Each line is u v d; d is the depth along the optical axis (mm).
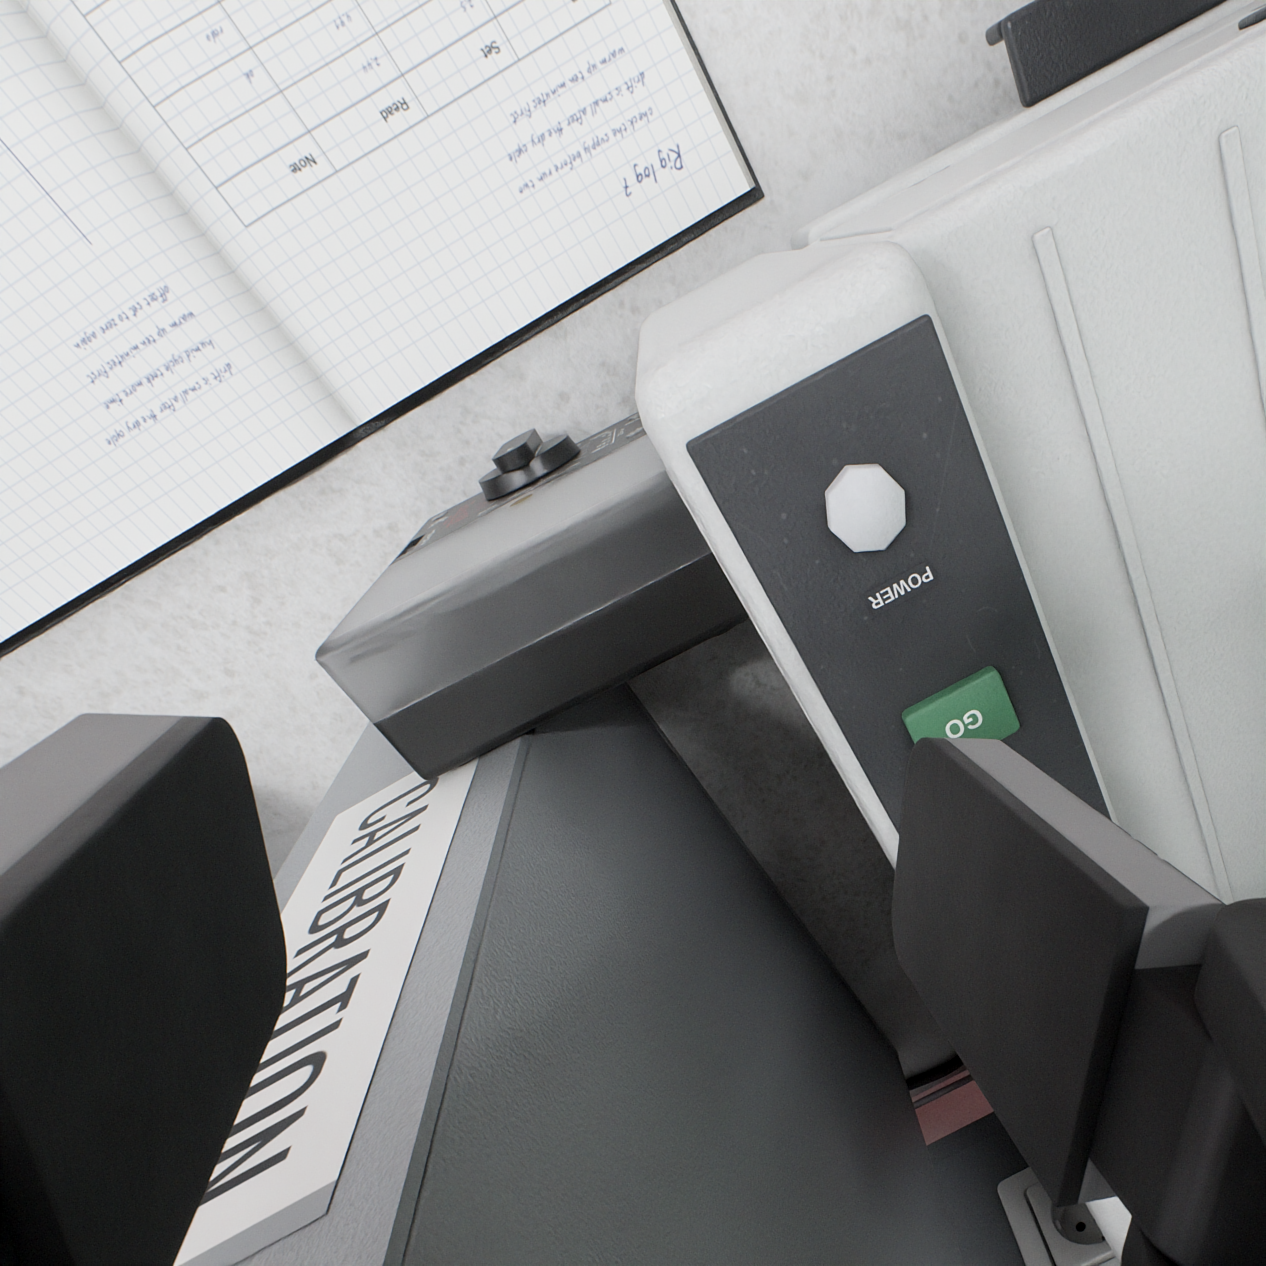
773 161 298
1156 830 264
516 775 227
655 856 297
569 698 237
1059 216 176
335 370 292
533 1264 141
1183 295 189
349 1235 122
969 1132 529
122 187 257
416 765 236
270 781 362
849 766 203
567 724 282
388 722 229
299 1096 154
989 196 172
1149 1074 54
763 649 383
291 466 308
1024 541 208
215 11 244
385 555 330
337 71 257
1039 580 214
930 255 174
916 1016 519
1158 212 180
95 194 255
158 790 51
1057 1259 437
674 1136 208
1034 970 63
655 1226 180
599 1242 160
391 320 287
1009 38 257
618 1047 205
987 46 296
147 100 249
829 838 441
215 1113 56
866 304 155
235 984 61
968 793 71
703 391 156
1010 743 207
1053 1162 62
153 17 241
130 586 316
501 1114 153
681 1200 196
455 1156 137
